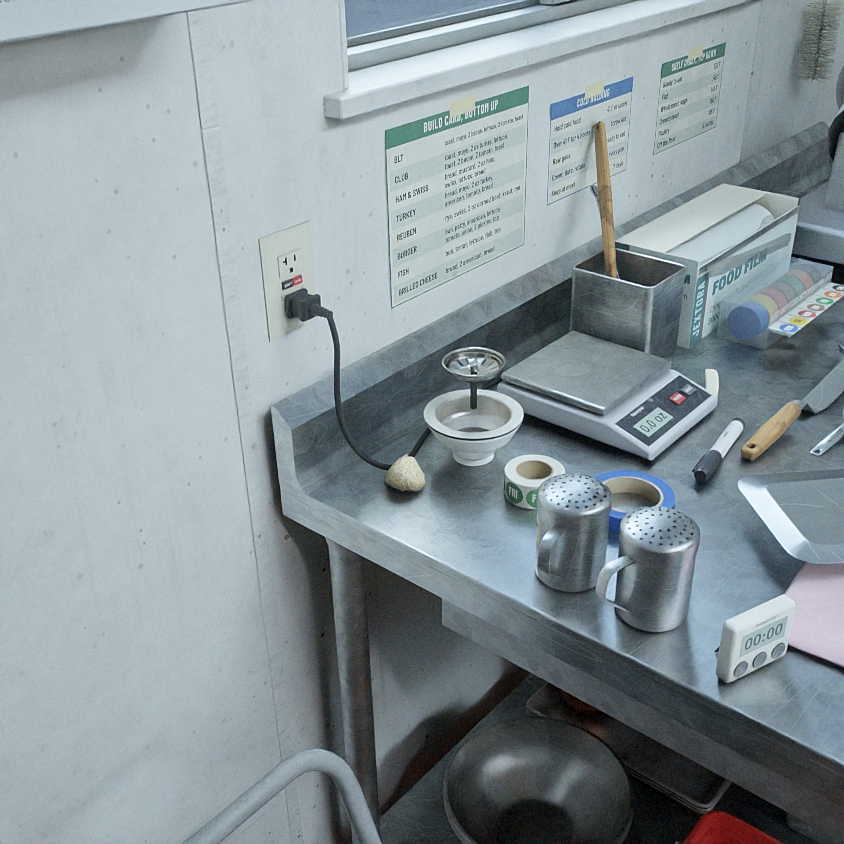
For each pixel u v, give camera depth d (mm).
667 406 1249
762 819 1541
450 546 1061
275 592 1261
